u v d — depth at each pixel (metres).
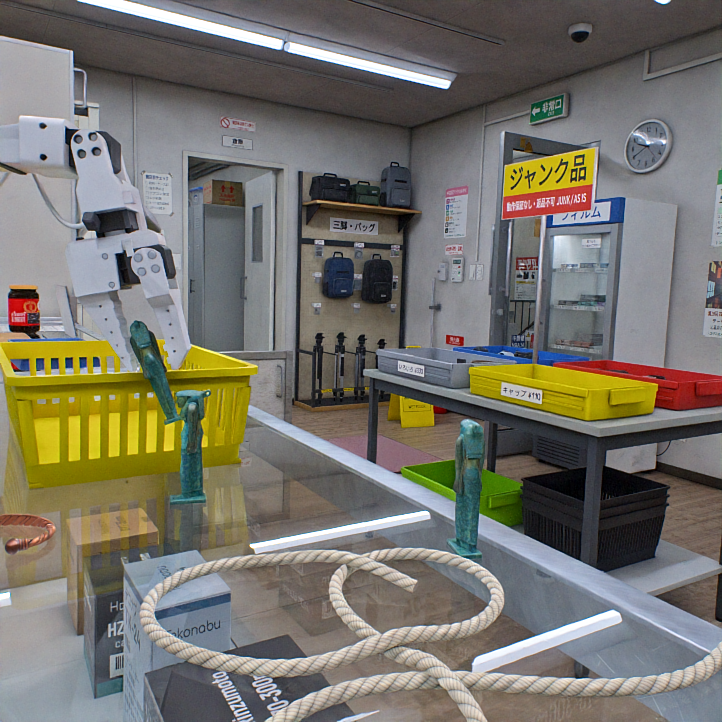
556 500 2.077
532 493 2.155
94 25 3.807
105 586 0.743
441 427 4.989
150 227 0.554
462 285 5.468
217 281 6.358
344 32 3.798
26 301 1.677
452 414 5.511
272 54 4.204
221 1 3.440
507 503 2.390
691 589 2.405
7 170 0.483
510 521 2.433
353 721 0.458
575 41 3.639
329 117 5.587
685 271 3.780
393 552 0.373
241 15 3.610
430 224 5.819
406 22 3.627
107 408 0.496
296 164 5.476
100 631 0.736
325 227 5.664
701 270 3.699
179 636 0.594
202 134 5.046
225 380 0.541
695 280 3.730
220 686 0.487
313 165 5.558
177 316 0.481
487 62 4.225
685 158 3.763
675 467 3.866
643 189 3.996
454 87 4.768
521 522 2.465
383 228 5.972
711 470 3.686
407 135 6.016
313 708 0.239
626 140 4.089
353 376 5.980
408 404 4.964
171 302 0.476
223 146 5.140
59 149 0.445
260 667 0.260
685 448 3.813
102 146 0.448
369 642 0.268
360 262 5.885
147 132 4.837
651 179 3.949
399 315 6.172
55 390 0.475
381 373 2.617
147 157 4.855
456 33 3.761
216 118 5.088
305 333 5.675
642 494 2.103
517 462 4.058
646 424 1.811
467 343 5.435
